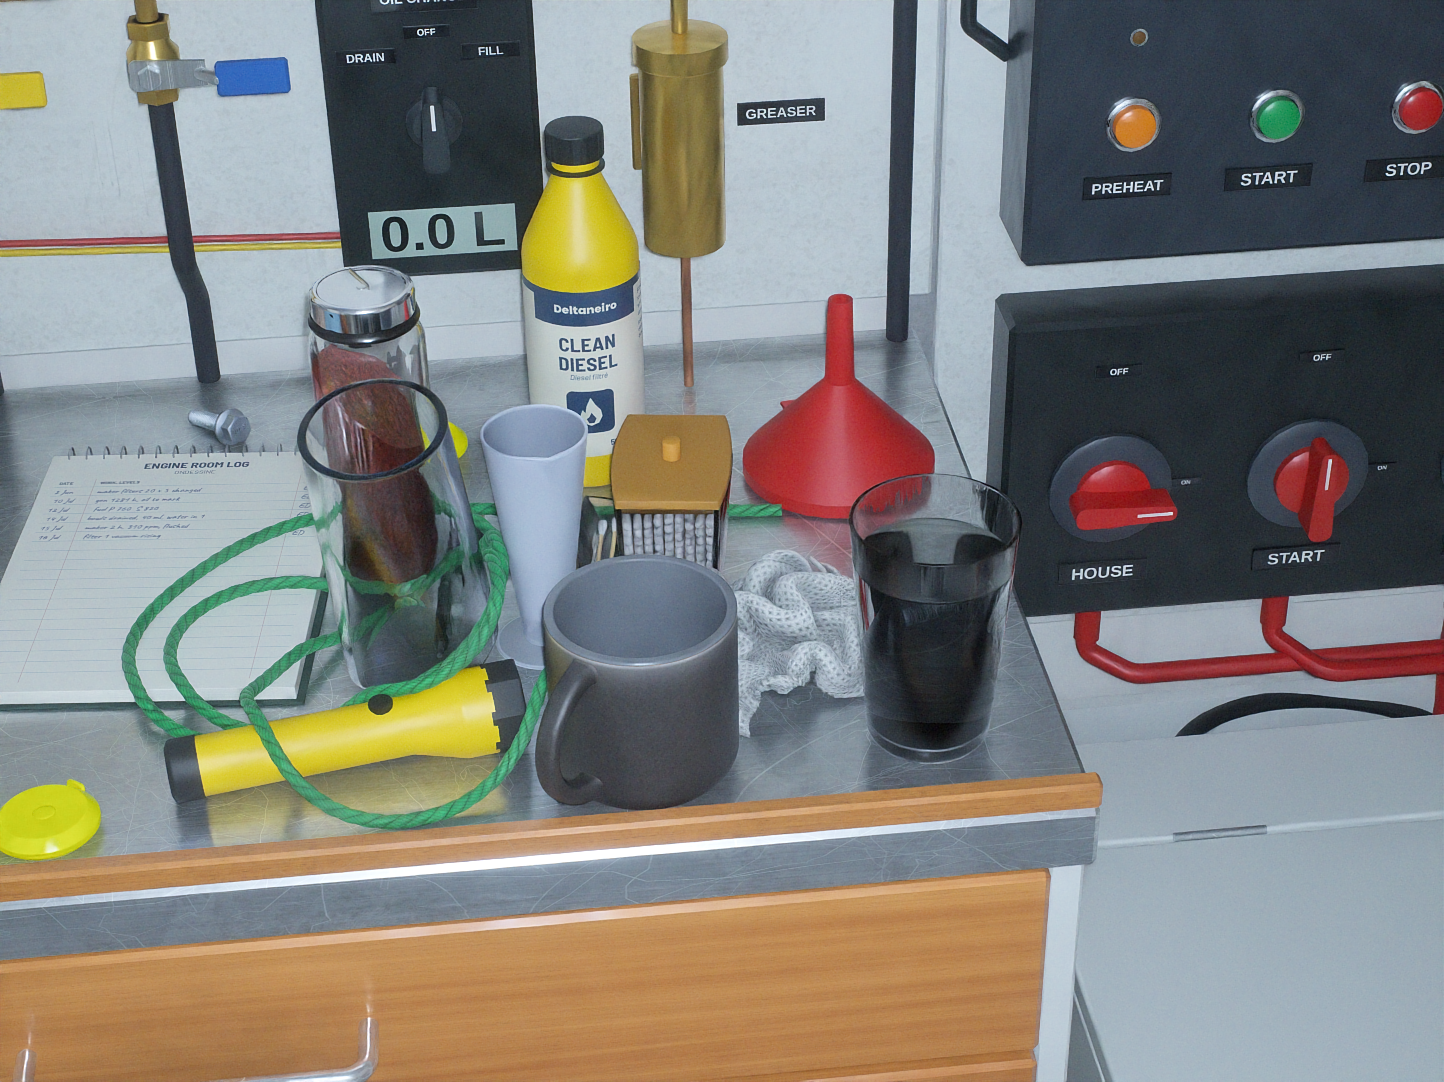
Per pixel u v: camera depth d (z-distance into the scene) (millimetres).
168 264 1485
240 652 1260
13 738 1218
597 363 1361
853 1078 1240
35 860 1136
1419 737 1657
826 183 1506
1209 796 1608
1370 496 1617
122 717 1231
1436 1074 1397
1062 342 1527
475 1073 1206
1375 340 1553
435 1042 1192
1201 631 1739
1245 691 1737
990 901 1184
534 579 1240
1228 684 1767
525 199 1445
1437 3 1412
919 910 1182
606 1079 1218
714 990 1194
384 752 1177
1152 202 1460
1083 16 1392
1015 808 1152
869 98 1479
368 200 1434
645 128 1396
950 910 1184
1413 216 1485
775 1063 1225
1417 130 1449
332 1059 1190
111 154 1443
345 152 1417
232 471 1410
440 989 1174
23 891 1111
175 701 1238
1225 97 1429
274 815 1165
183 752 1158
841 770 1186
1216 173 1454
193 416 1467
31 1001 1149
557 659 1129
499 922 1158
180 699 1238
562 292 1337
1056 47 1400
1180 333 1534
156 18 1348
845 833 1150
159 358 1531
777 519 1376
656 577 1183
